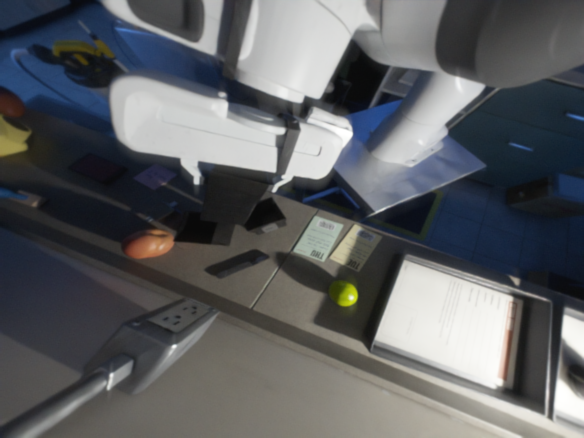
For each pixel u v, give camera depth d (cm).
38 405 10.1
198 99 12.5
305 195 145.1
